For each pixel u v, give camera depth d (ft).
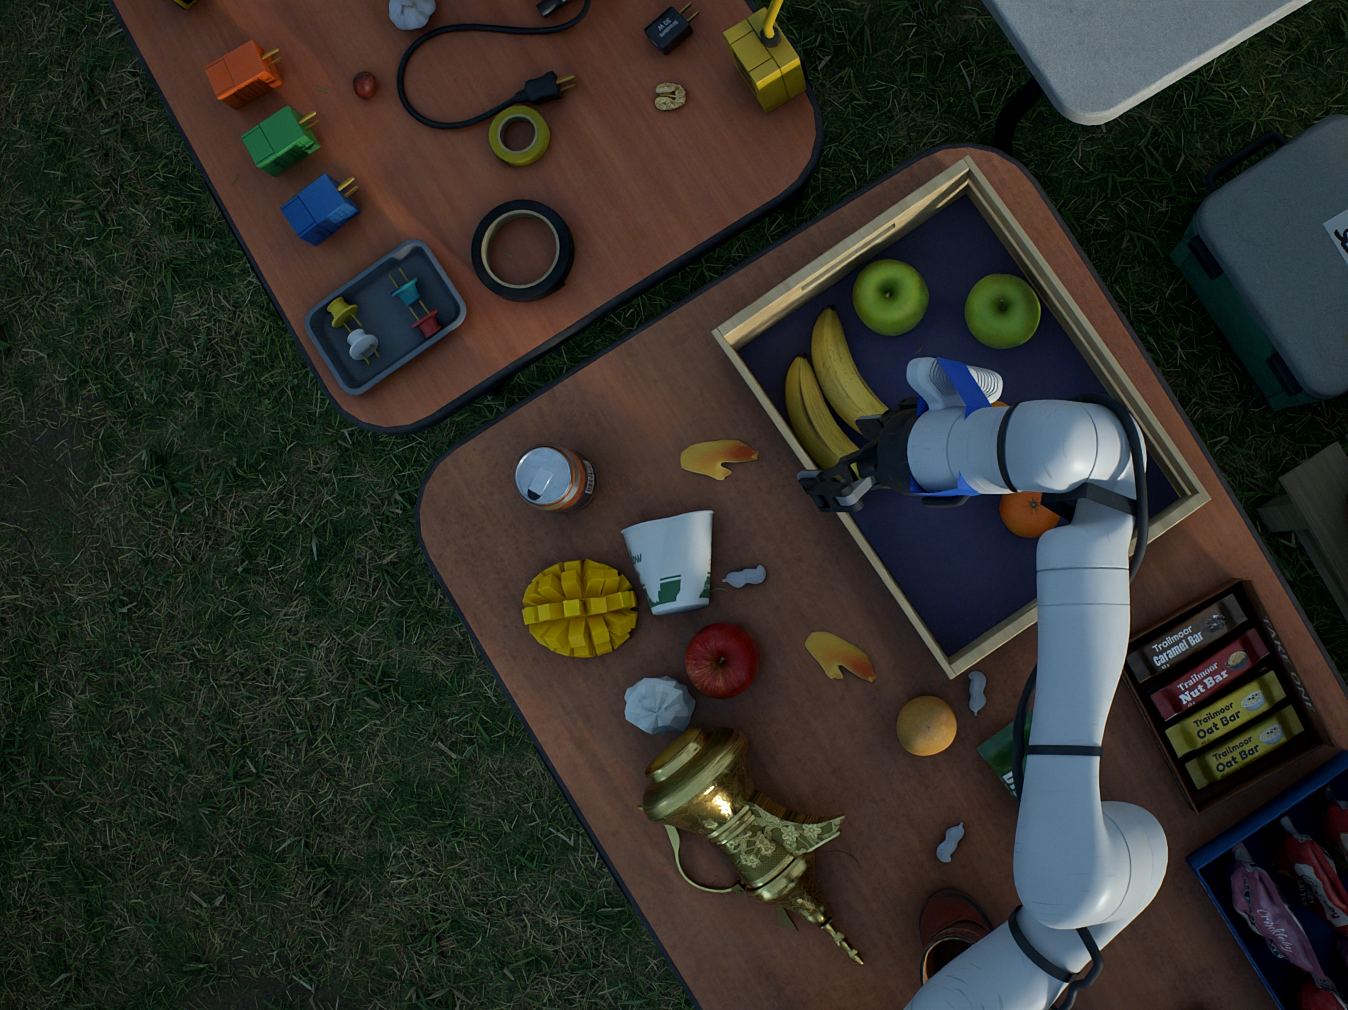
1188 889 5.537
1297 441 7.848
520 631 5.856
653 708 5.616
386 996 8.401
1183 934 5.536
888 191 5.712
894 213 5.300
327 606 8.471
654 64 5.827
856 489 4.798
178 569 8.584
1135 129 7.974
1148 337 7.901
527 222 5.877
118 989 8.602
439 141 5.925
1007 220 5.263
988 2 5.724
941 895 5.537
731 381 5.773
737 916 5.740
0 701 8.717
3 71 8.787
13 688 8.707
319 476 8.487
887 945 5.670
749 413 5.763
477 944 8.341
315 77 5.994
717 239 5.795
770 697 5.738
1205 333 7.875
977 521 5.619
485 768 8.349
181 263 8.612
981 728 5.641
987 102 8.072
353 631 8.450
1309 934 5.467
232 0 6.045
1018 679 5.628
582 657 5.773
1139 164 7.969
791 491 5.740
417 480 8.418
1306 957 4.997
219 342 8.574
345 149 5.972
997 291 5.416
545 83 5.781
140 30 6.095
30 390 8.720
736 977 5.737
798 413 5.595
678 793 5.369
